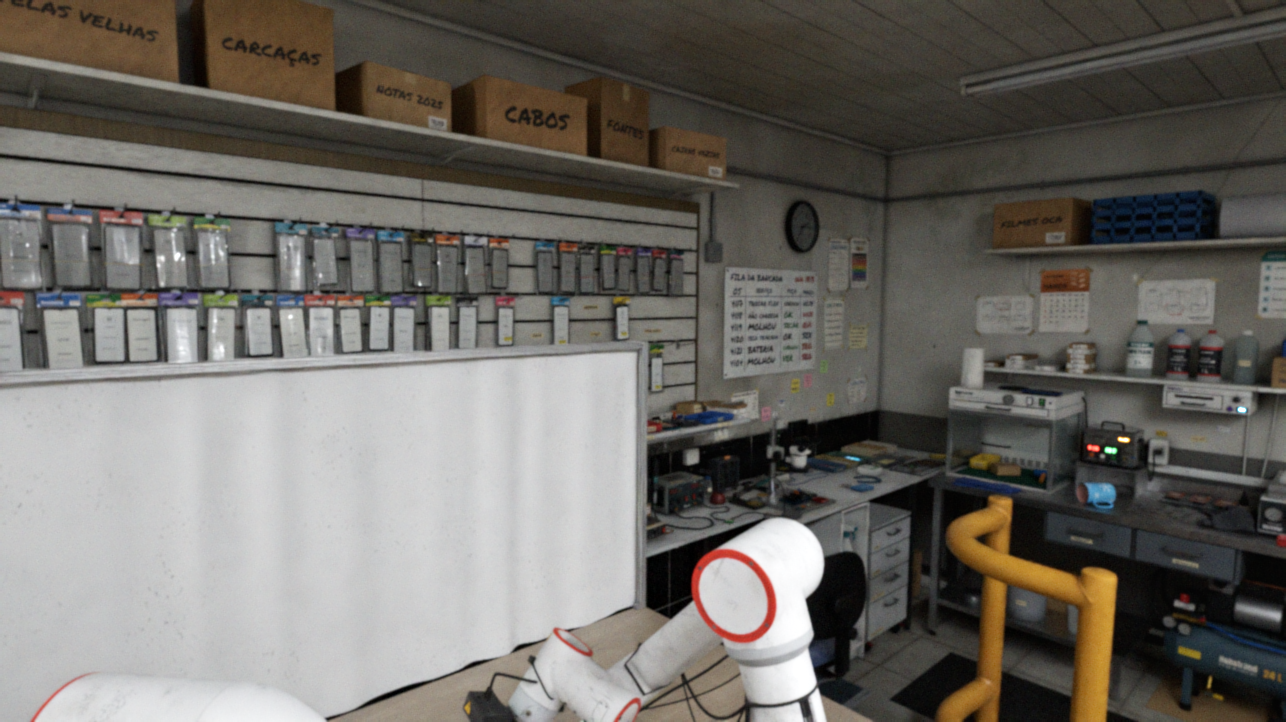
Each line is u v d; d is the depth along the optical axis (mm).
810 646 2722
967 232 4117
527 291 2676
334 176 2170
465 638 1867
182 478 1414
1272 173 3140
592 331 2904
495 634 1910
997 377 4041
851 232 4222
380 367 1668
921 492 4411
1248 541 2777
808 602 2545
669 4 2230
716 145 2937
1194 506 3226
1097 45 2573
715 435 3069
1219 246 3193
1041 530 3917
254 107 1784
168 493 1403
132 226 1813
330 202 2167
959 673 3391
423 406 1739
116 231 1792
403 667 1767
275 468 1518
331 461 1602
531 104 2320
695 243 3284
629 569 2226
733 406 3084
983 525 2418
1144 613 3586
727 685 1785
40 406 1260
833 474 3797
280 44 1809
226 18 1733
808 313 3967
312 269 2146
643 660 1172
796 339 3906
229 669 1501
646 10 2280
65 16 1517
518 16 2332
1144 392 3533
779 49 2625
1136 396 3558
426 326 2409
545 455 1981
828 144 3993
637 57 2723
